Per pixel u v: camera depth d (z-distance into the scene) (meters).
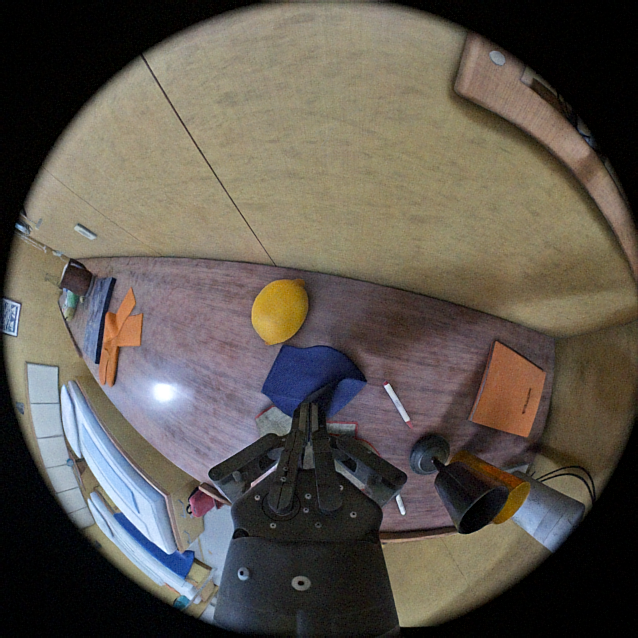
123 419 0.866
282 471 0.084
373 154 0.092
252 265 0.319
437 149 0.071
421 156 0.081
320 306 0.293
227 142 0.088
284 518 0.058
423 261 0.201
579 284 0.084
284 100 0.058
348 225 0.177
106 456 0.448
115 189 0.106
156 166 0.096
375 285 0.294
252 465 0.094
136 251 0.342
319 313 0.291
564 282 0.102
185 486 0.680
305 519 0.059
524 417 0.204
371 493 0.080
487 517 0.073
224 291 0.313
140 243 0.287
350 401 0.260
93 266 0.441
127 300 0.339
